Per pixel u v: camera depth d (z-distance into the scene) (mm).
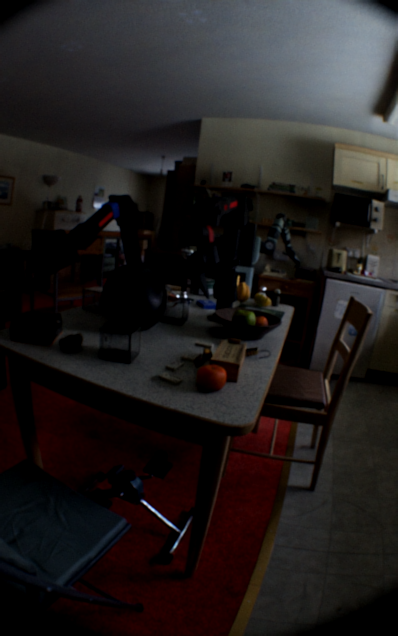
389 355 2414
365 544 871
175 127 3574
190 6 1123
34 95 2305
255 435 1716
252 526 1041
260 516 1099
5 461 1152
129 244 1235
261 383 722
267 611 616
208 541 953
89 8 1071
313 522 1045
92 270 5421
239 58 1719
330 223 2882
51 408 1692
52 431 1483
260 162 3052
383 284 2327
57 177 4295
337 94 1965
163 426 670
